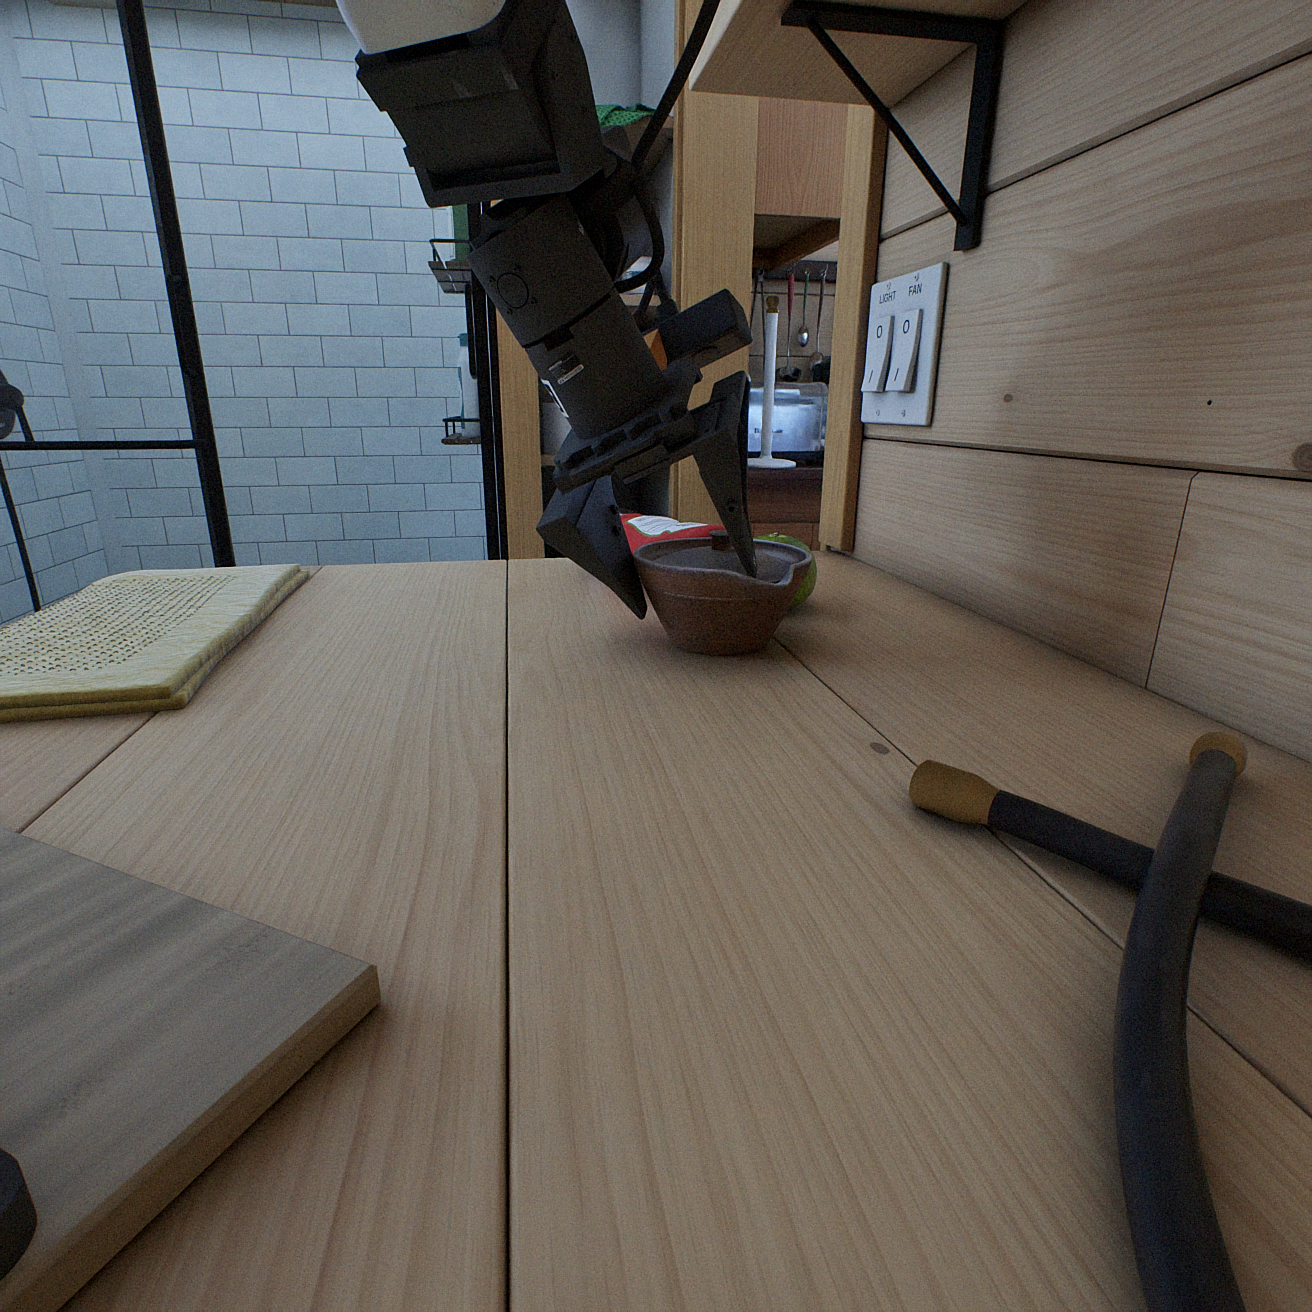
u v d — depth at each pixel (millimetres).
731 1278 125
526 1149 147
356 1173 142
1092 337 418
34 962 179
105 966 178
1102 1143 149
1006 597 506
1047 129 444
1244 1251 129
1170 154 363
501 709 362
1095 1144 148
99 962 179
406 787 287
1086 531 431
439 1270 126
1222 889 208
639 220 403
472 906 219
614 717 353
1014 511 493
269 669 415
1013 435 490
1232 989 188
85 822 262
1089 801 279
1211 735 292
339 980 174
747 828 261
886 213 635
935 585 592
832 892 226
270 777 294
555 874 235
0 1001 167
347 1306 121
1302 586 313
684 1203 137
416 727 341
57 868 215
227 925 192
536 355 380
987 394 514
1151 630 390
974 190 505
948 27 473
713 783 292
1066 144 429
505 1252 131
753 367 2171
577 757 313
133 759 309
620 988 189
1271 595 326
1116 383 404
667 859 243
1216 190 341
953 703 371
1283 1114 155
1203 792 235
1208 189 345
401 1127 152
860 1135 150
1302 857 244
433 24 277
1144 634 394
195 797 279
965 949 202
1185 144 355
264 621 507
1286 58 309
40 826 259
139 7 1136
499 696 378
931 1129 151
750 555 408
